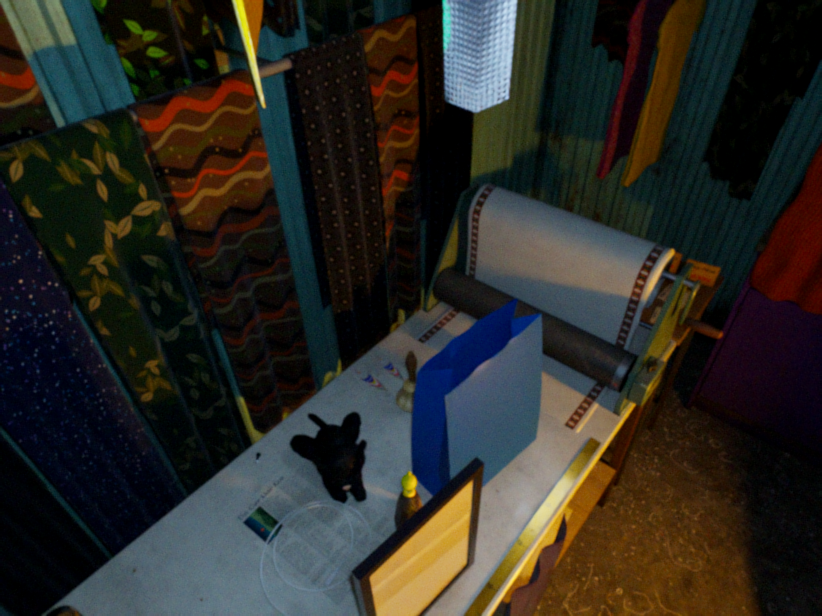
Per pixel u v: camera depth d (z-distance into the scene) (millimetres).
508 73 180
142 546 1049
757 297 1810
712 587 1730
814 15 1524
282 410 1580
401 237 1650
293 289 1360
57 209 876
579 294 1298
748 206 2150
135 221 979
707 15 1905
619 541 1844
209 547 1044
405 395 1263
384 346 1432
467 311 1443
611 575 1763
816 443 1948
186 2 1004
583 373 1288
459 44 172
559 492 1109
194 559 1028
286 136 1448
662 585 1737
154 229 1001
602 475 1761
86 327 1244
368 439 1217
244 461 1183
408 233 1639
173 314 1121
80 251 927
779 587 1726
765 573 1758
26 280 875
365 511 1088
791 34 1569
